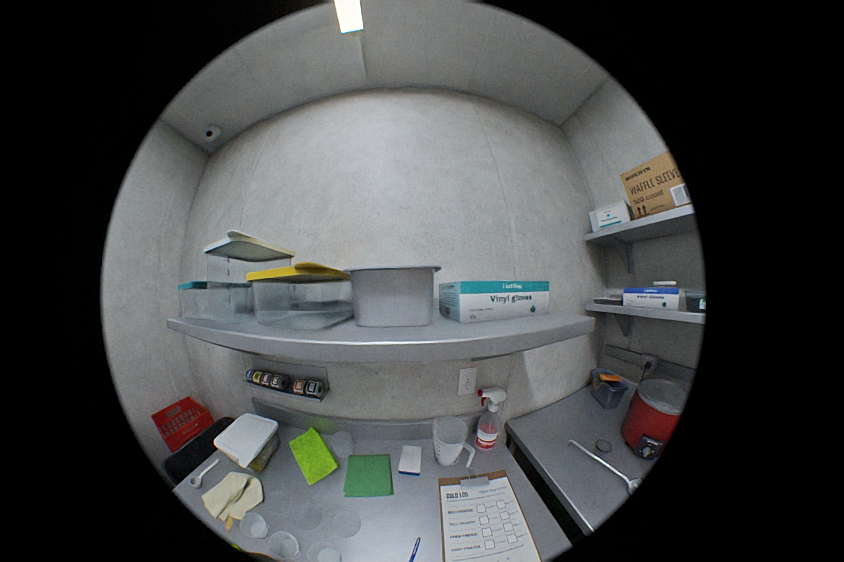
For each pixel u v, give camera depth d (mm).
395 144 458
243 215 458
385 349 169
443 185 462
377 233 464
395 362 169
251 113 352
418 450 385
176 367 357
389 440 454
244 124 397
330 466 312
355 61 270
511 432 420
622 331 327
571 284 471
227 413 475
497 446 364
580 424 294
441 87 439
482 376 474
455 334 187
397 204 463
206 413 357
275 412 450
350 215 463
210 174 447
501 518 120
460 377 469
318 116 451
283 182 458
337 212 462
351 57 243
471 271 468
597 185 396
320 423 451
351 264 465
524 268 469
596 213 366
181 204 366
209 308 464
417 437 453
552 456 238
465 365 473
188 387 403
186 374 419
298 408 474
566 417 364
